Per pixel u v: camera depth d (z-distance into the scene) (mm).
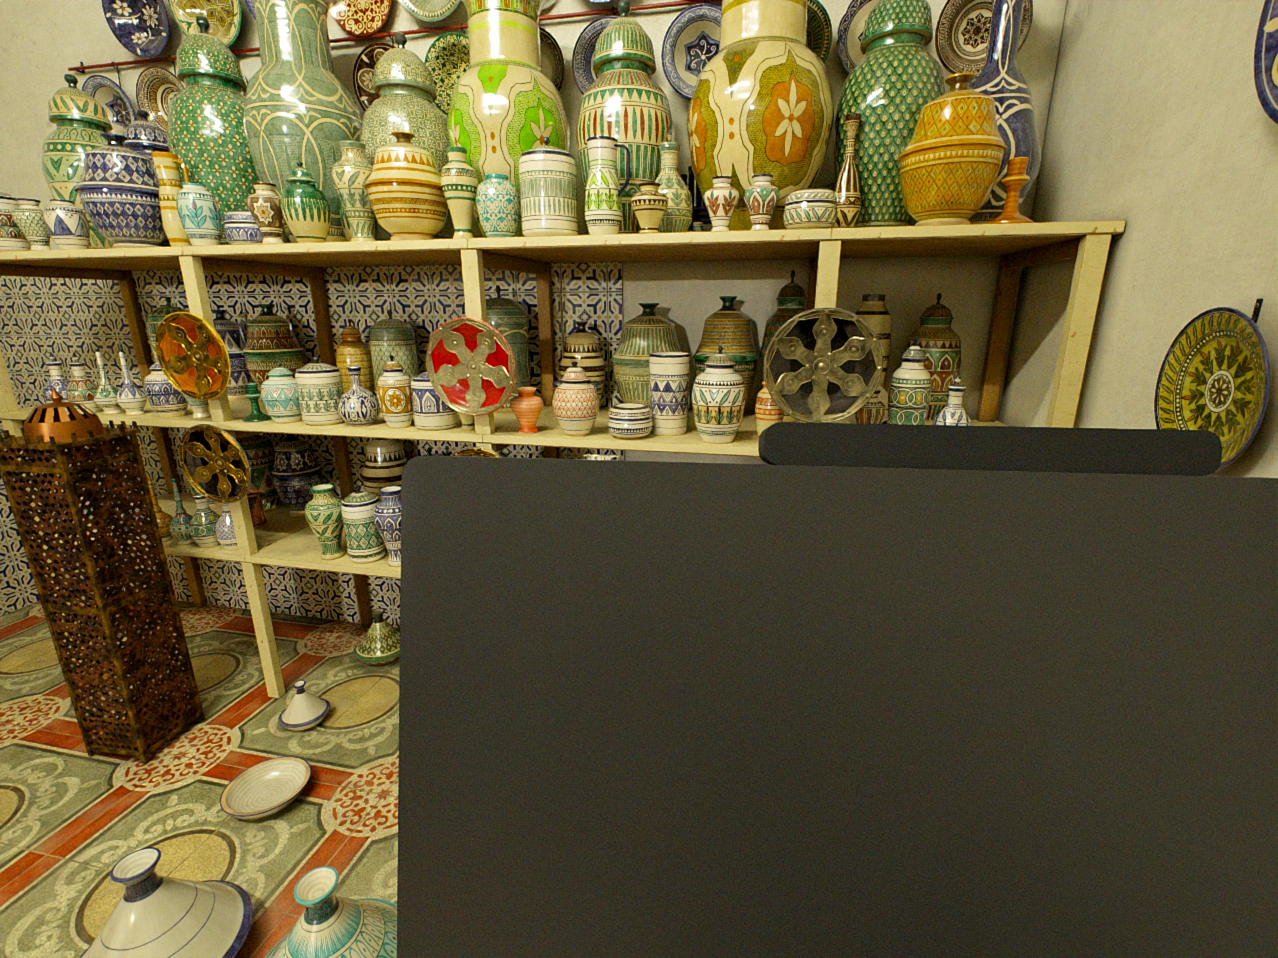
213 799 1772
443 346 1668
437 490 322
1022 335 1804
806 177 1537
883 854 303
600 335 2152
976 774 296
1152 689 286
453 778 327
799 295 1822
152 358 2607
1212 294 1015
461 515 321
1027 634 291
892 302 1925
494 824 325
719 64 1467
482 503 319
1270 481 277
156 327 2321
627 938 319
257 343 2241
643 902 317
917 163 1355
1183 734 285
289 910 1446
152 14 2169
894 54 1457
